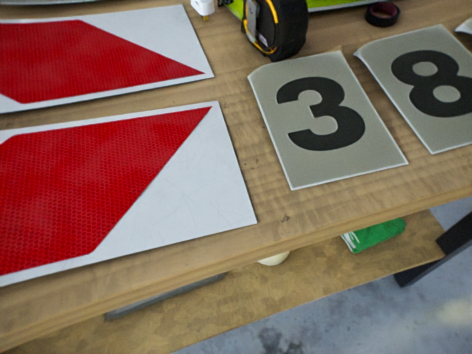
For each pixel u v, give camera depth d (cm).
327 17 49.5
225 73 42.6
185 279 29.7
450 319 107.3
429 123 37.5
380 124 37.2
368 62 42.3
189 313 78.5
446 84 40.5
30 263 28.0
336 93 39.4
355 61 44.0
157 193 32.2
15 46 43.2
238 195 32.4
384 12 50.0
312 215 31.4
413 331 105.0
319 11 50.3
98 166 33.6
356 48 45.5
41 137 35.4
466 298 110.9
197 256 29.1
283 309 79.1
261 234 30.2
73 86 39.9
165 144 35.6
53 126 36.4
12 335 26.6
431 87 40.2
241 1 49.0
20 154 34.1
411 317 107.1
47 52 43.0
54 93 39.1
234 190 32.7
